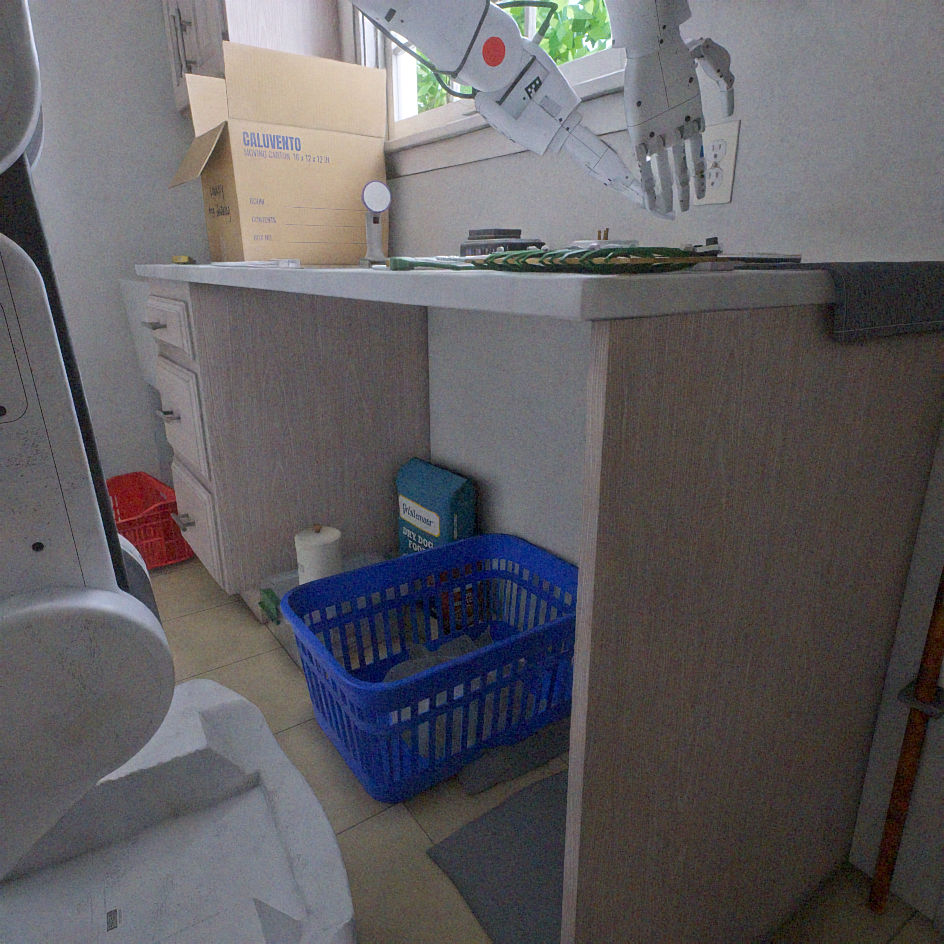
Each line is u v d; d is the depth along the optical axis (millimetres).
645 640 604
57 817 508
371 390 1781
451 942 952
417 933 964
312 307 1633
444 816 1162
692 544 608
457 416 1795
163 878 710
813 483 707
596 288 460
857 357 692
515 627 1635
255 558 1713
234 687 1513
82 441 482
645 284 487
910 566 921
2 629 455
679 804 716
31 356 451
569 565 1467
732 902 858
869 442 756
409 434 1884
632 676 606
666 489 565
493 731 1263
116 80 2175
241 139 1559
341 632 1442
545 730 1351
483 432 1707
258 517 1689
